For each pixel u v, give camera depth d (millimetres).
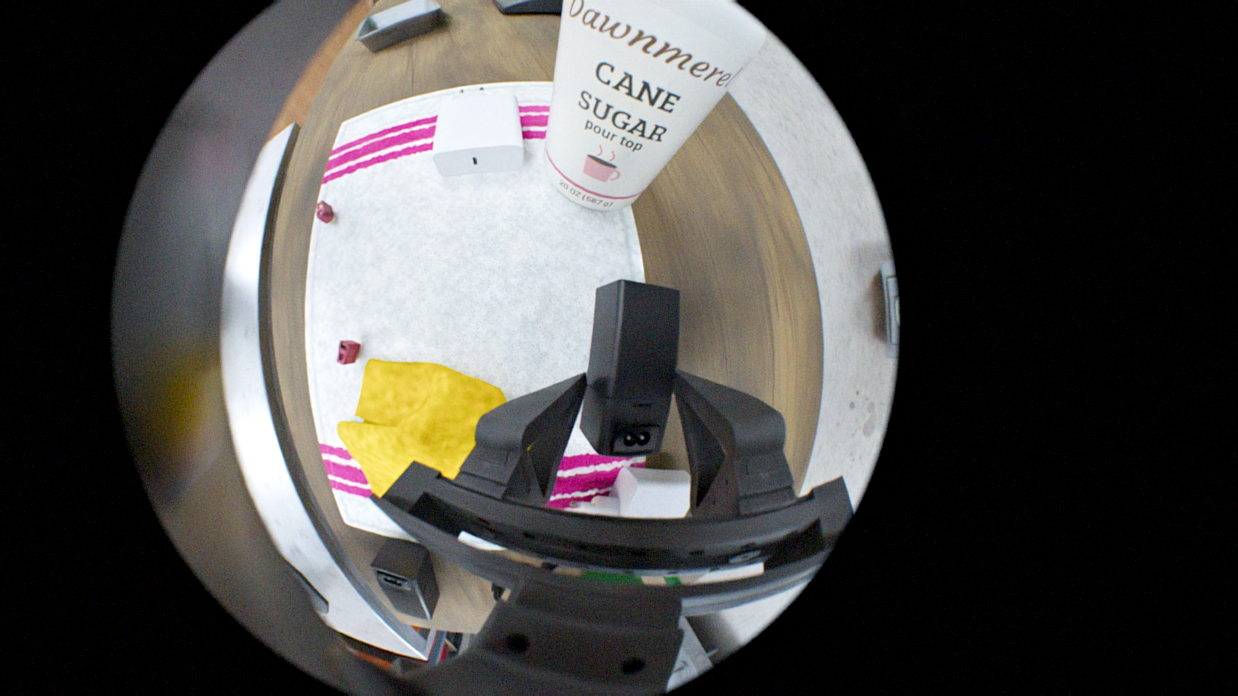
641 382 105
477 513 55
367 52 180
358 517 152
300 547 160
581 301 150
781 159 132
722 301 147
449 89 162
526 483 74
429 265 156
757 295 144
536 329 151
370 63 177
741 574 165
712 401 60
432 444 120
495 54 166
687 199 151
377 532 151
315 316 160
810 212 119
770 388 140
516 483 68
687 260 150
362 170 162
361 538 154
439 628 145
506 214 154
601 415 110
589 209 152
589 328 149
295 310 164
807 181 102
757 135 146
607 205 135
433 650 417
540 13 169
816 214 108
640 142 75
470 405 130
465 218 156
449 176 156
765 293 144
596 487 145
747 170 147
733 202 148
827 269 114
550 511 54
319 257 161
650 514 114
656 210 152
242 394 170
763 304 144
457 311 154
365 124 165
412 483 70
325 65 370
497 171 154
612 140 81
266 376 174
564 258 152
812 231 126
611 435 105
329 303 159
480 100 129
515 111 128
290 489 163
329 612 155
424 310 155
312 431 159
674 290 106
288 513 162
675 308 105
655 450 103
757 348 143
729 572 207
